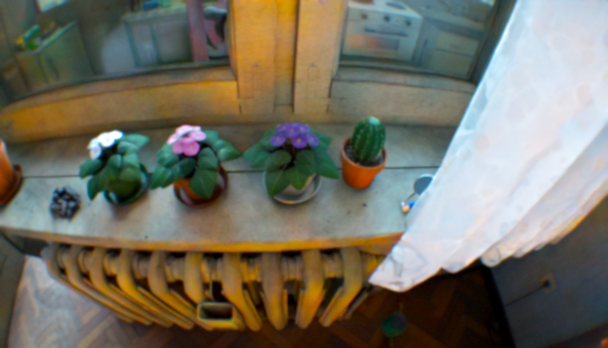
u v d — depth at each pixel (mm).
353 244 448
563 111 111
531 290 943
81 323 894
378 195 492
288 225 435
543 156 184
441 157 578
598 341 375
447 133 641
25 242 1048
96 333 888
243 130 574
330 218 451
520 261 1046
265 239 415
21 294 848
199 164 380
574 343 532
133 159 381
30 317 791
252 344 1023
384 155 469
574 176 199
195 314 718
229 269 557
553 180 193
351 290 587
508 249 318
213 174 383
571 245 752
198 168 381
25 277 924
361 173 446
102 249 535
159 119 540
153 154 506
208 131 445
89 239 368
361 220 453
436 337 1084
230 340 1021
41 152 472
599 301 554
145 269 539
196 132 391
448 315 1159
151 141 529
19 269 910
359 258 614
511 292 1076
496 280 1204
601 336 399
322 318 895
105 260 525
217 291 750
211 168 383
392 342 1037
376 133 411
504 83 125
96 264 503
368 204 476
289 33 444
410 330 1110
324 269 598
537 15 94
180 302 614
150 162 491
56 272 481
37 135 484
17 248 987
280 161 395
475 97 224
